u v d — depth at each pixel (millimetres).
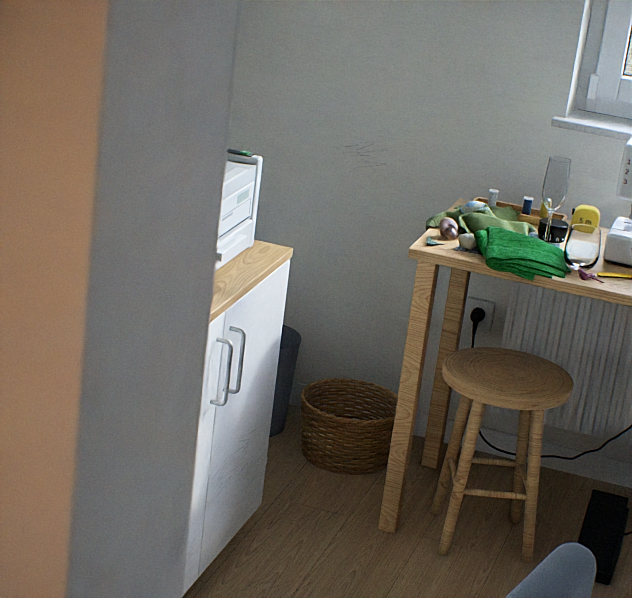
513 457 4428
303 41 4260
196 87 556
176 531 644
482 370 3807
